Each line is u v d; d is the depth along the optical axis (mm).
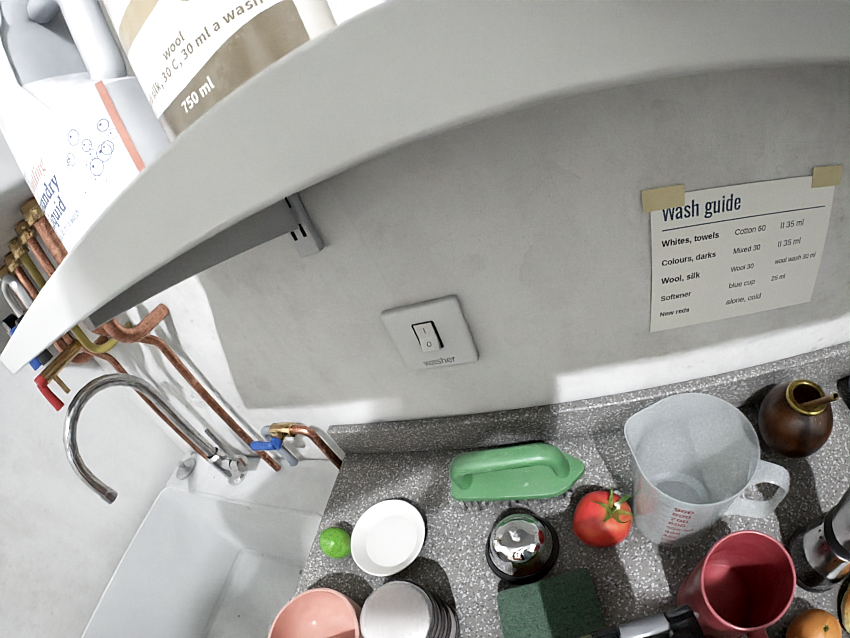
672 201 250
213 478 676
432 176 284
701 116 204
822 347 290
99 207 153
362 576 378
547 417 417
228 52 91
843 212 200
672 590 243
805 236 227
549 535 329
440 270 339
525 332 366
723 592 214
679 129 216
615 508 291
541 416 418
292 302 399
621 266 299
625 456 382
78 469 361
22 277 359
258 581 746
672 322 321
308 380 485
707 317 307
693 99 198
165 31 86
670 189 244
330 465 604
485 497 381
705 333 321
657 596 246
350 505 474
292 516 550
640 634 97
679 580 247
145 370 588
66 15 101
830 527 154
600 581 283
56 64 124
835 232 214
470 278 339
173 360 473
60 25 119
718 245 261
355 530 417
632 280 305
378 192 301
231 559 800
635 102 213
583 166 254
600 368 378
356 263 351
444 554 372
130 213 54
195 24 85
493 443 469
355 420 524
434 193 293
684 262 280
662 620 98
